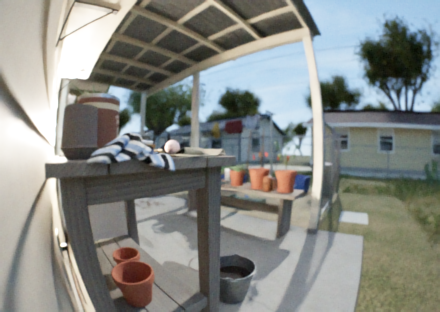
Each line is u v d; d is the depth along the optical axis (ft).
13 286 0.194
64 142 0.921
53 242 1.359
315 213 5.585
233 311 2.543
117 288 1.927
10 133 0.390
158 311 1.647
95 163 0.998
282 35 5.876
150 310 1.641
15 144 0.459
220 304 2.745
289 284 3.167
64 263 1.796
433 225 3.430
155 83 12.242
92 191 1.123
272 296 2.866
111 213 3.786
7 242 0.235
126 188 1.327
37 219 0.811
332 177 8.316
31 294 0.282
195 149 1.784
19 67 0.328
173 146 2.404
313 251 4.400
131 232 3.677
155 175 1.517
